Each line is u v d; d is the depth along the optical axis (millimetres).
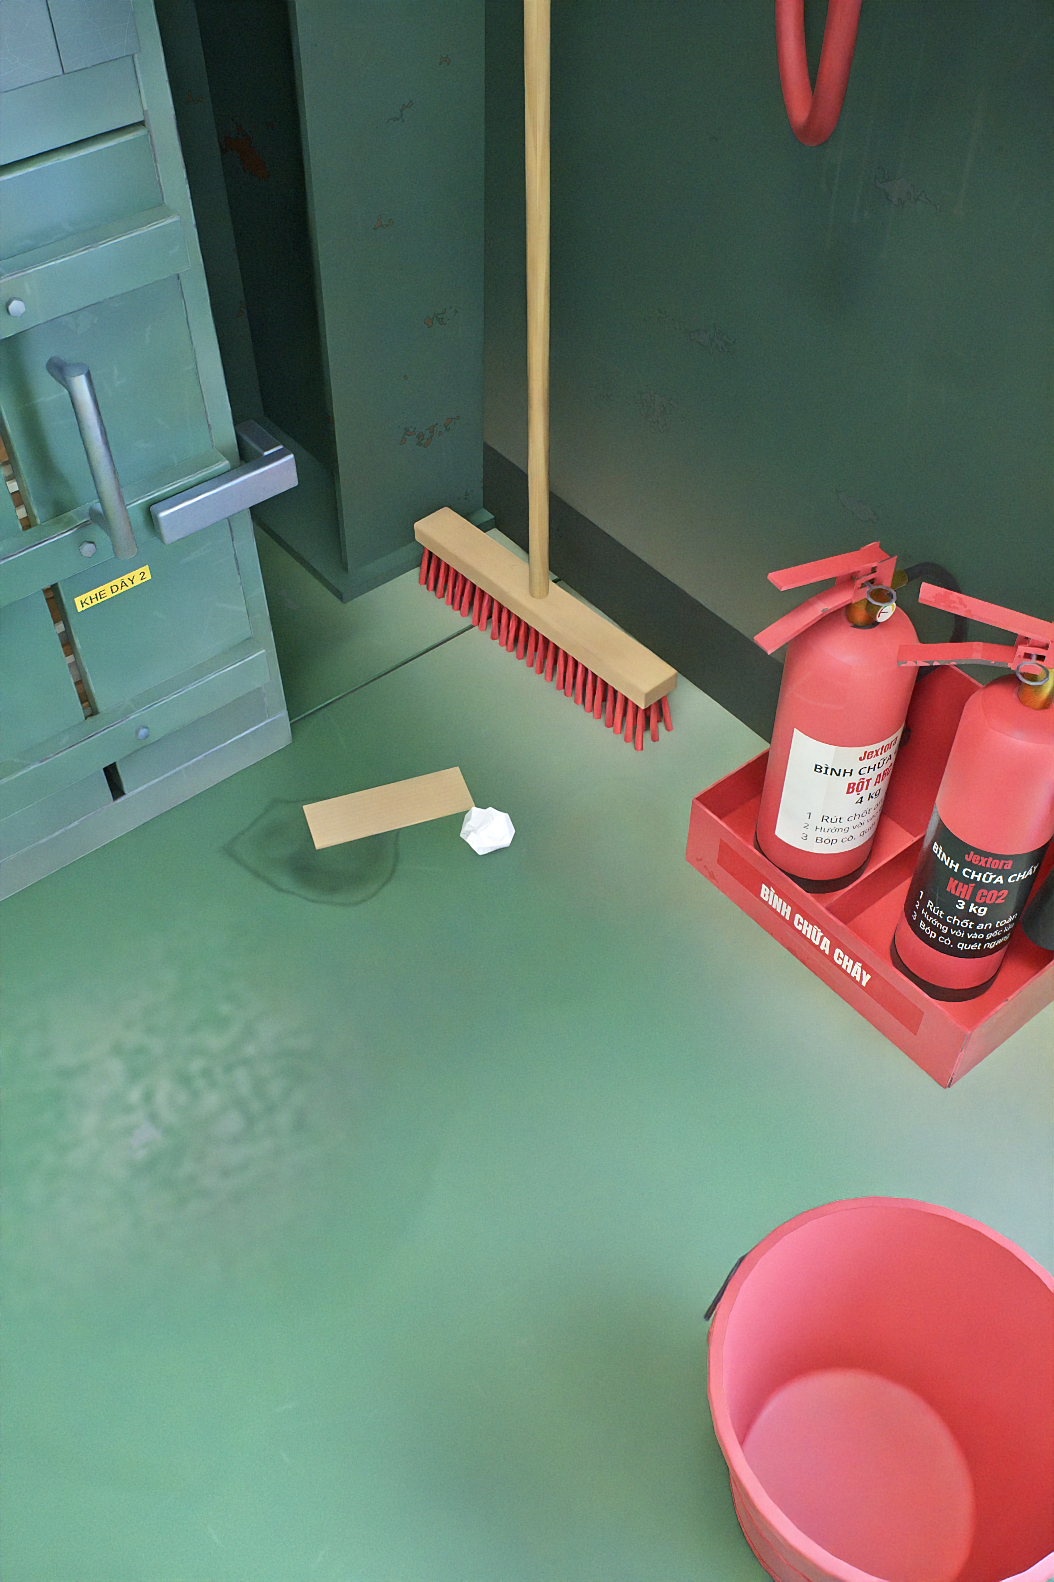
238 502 1492
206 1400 1328
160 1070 1555
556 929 1674
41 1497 1274
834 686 1425
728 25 1352
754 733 1877
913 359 1369
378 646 1991
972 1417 1262
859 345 1415
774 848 1643
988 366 1305
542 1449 1297
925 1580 1221
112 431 1412
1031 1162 1478
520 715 1902
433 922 1682
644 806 1796
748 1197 1455
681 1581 1227
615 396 1768
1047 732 1282
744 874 1645
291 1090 1538
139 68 1231
